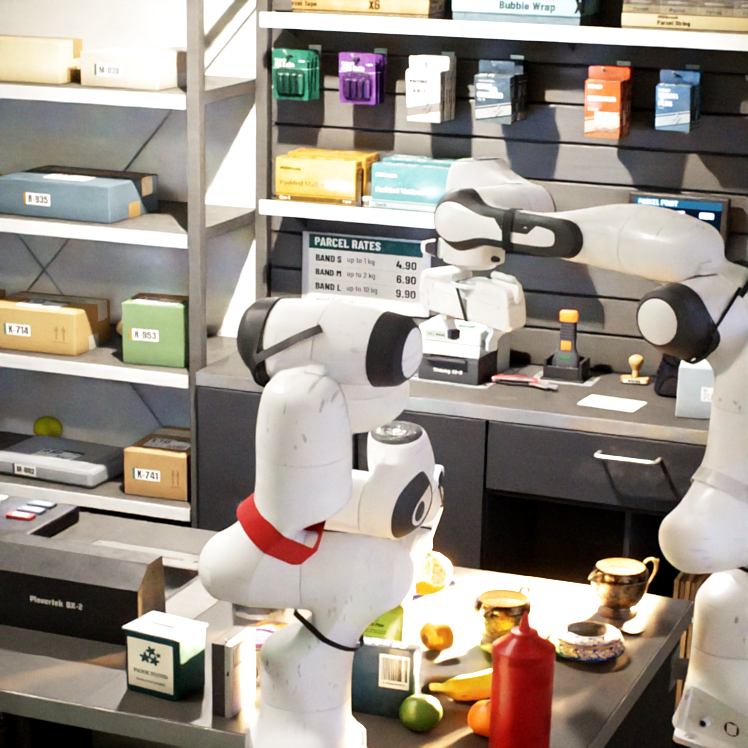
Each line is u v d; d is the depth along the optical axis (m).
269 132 4.706
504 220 2.683
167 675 2.728
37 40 4.505
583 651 2.873
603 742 2.694
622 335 4.560
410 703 2.639
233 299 4.908
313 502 2.303
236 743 2.648
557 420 4.242
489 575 3.236
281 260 4.802
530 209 2.781
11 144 5.000
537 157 4.489
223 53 4.712
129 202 4.623
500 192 2.770
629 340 4.545
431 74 4.350
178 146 4.832
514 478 4.319
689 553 2.504
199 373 4.525
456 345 4.420
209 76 4.703
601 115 4.247
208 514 4.632
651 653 2.930
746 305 2.519
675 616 3.074
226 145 4.784
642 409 4.280
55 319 4.701
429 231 4.640
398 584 2.362
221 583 2.376
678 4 4.120
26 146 4.986
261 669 2.441
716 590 2.609
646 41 4.147
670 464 4.178
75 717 2.733
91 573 2.921
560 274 4.556
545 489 4.300
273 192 4.754
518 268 4.588
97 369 4.647
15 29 4.894
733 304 2.507
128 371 4.618
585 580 4.777
